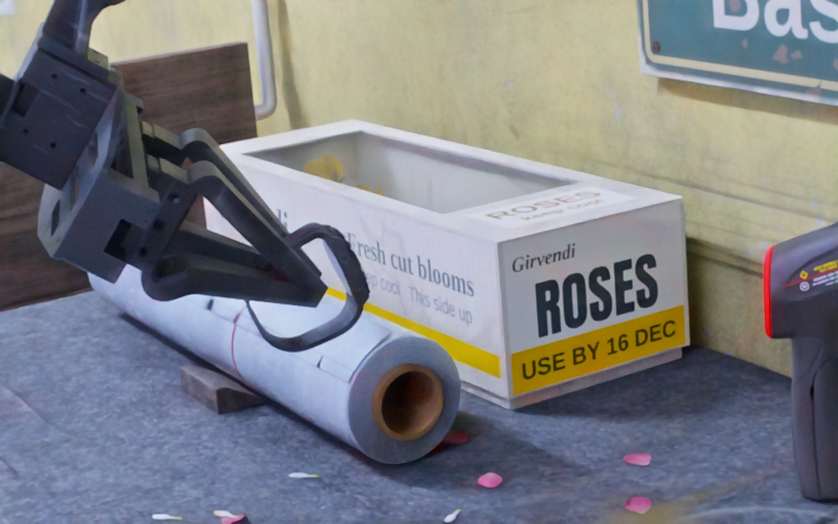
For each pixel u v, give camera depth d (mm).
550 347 1052
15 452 1050
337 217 1186
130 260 639
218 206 640
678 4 1070
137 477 995
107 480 994
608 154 1195
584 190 1122
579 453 974
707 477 924
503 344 1034
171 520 930
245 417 1079
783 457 941
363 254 1164
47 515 949
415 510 917
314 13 1542
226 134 1604
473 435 1016
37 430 1086
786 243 855
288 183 1241
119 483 988
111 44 2025
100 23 2044
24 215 1518
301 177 1236
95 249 593
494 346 1043
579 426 1015
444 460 982
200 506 946
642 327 1088
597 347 1072
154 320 1203
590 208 1074
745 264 1089
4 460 1038
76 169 641
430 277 1092
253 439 1040
